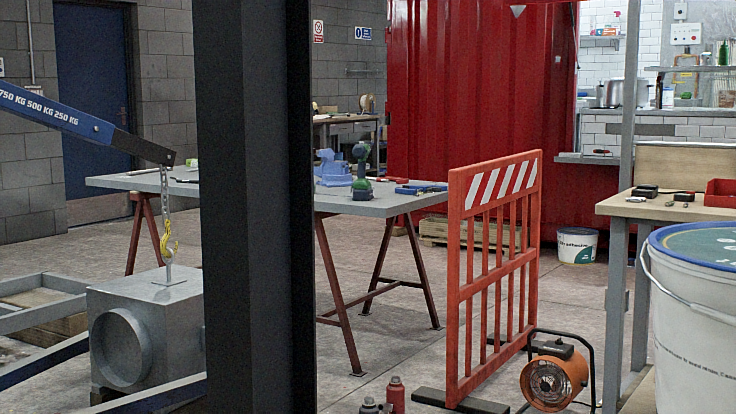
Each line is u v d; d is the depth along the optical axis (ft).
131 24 23.494
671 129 16.598
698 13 23.306
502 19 18.907
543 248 19.556
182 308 9.281
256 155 5.946
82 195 22.735
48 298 12.885
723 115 15.903
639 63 24.475
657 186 8.850
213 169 5.692
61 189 21.546
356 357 11.181
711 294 2.369
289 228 6.372
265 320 6.208
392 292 15.536
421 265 13.220
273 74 6.035
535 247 12.158
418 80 20.342
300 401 6.584
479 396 10.391
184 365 9.391
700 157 9.167
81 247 19.916
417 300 14.961
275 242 6.232
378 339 12.707
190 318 9.410
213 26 5.495
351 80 33.248
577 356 9.609
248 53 5.771
